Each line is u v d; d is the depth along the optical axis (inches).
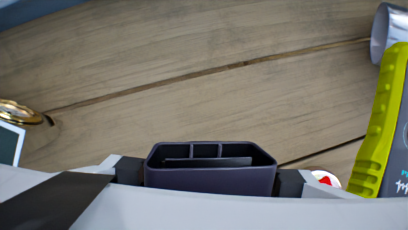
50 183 2.19
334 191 3.59
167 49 12.91
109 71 12.65
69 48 12.28
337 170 14.69
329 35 13.93
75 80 12.46
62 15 12.08
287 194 4.01
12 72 11.95
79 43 12.33
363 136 15.17
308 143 14.26
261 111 13.75
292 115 13.99
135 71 12.81
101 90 12.67
